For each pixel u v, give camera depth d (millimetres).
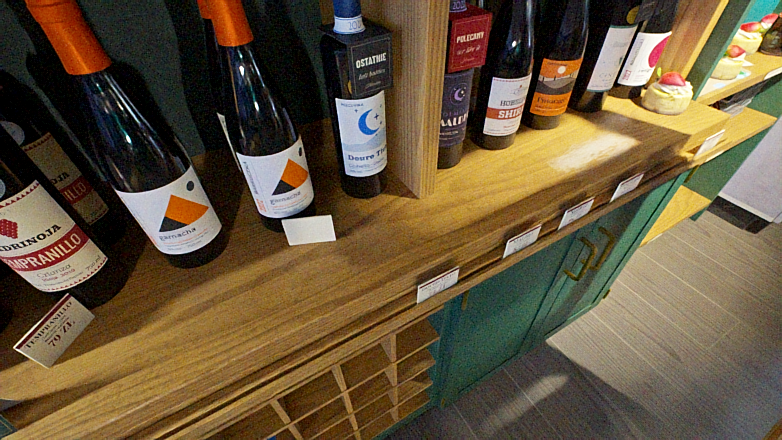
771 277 1342
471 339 722
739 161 1343
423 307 462
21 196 323
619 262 978
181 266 454
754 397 1046
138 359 375
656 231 1358
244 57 356
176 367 368
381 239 489
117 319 410
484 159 616
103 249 412
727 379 1083
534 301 797
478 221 509
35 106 388
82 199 440
